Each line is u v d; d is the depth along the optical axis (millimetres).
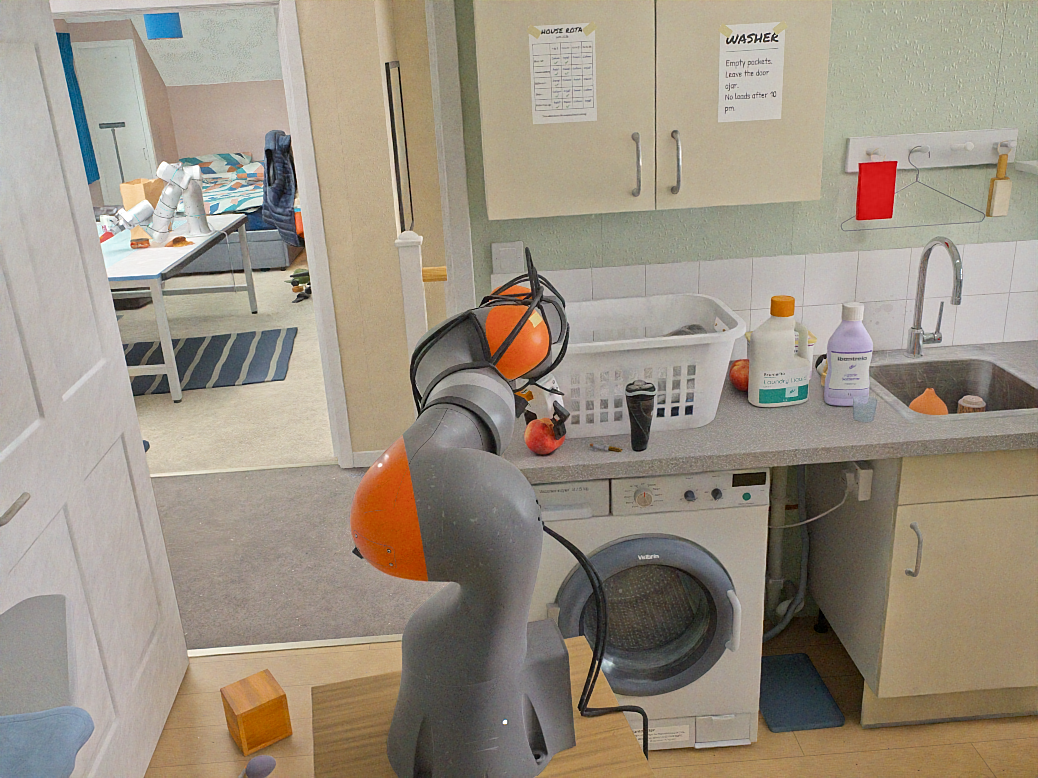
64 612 1626
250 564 3446
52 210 2148
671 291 2554
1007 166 2490
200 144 9612
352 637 2980
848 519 2473
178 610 2909
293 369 5582
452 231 2454
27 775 1243
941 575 2241
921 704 2457
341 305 3955
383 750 1288
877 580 2309
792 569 2896
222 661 2897
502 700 1192
